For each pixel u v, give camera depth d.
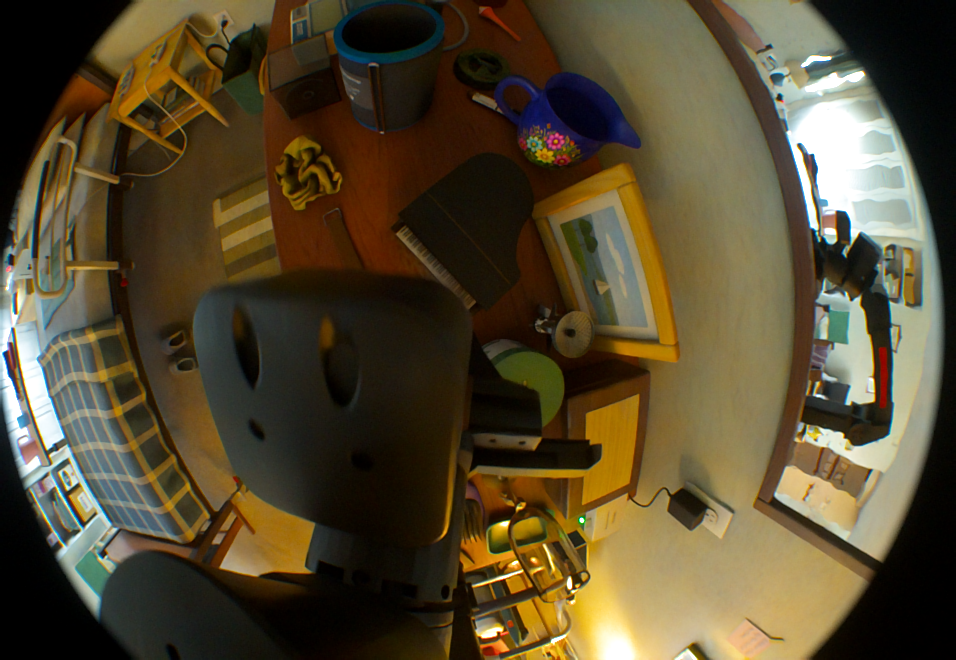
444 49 0.282
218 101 0.777
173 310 0.914
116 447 0.420
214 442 1.042
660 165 0.276
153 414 0.616
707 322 0.286
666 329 0.242
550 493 0.385
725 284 0.244
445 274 0.279
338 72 0.264
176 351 0.937
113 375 0.445
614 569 0.643
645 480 0.474
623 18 0.180
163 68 0.259
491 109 0.318
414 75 0.198
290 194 0.270
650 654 0.379
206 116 0.777
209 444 1.035
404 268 0.328
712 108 0.164
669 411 0.388
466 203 0.252
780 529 0.150
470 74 0.286
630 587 0.544
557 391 0.303
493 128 0.323
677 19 0.121
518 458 0.122
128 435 0.459
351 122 0.285
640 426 0.334
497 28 0.292
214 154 0.849
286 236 0.292
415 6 0.153
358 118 0.278
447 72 0.296
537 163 0.314
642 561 0.489
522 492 0.409
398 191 0.313
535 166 0.342
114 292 0.554
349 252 0.309
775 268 0.172
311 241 0.300
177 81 0.370
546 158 0.287
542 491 0.417
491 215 0.258
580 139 0.232
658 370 0.402
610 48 0.235
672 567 0.372
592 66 0.285
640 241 0.229
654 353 0.267
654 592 0.425
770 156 0.130
